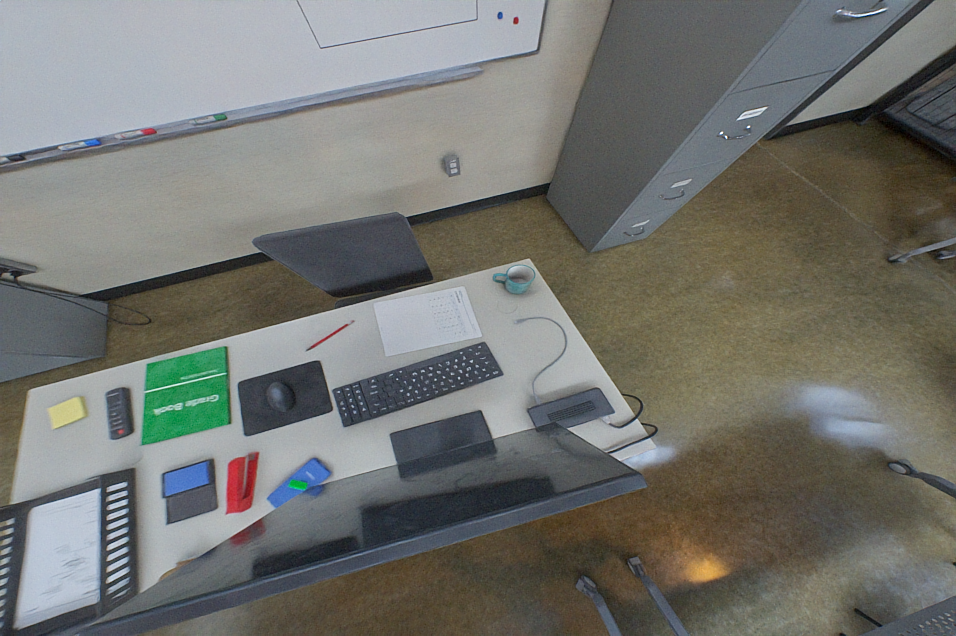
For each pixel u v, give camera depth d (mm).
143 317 1601
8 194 972
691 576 1086
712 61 736
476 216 1822
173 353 750
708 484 1204
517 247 1717
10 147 842
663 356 1427
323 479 610
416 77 971
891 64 1633
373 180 1368
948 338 1421
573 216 1667
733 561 1100
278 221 1449
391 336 749
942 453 1224
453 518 261
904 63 1657
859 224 1711
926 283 1544
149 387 707
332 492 455
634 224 1448
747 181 1873
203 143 992
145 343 1537
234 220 1361
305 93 925
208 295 1646
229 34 745
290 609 1082
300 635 1052
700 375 1384
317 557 252
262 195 1270
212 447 656
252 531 364
